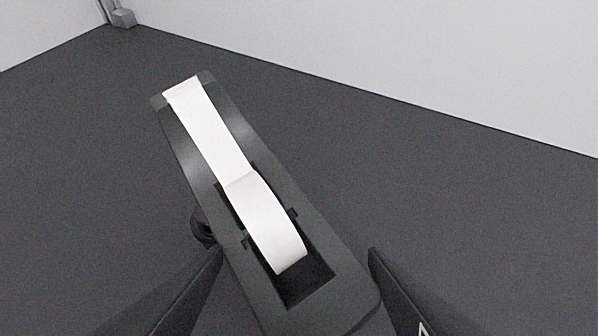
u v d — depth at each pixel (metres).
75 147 0.386
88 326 0.251
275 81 0.476
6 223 0.315
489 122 0.398
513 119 0.381
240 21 0.486
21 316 0.256
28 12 0.503
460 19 0.339
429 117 0.416
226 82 0.475
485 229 0.304
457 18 0.340
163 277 0.276
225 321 0.252
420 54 0.384
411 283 0.114
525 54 0.331
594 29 0.291
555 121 0.360
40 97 0.455
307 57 0.469
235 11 0.478
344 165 0.361
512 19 0.316
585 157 0.366
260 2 0.446
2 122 0.419
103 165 0.366
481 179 0.346
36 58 0.528
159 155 0.375
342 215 0.317
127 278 0.276
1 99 0.453
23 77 0.490
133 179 0.351
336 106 0.434
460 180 0.345
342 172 0.354
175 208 0.325
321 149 0.379
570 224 0.307
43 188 0.344
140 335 0.081
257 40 0.494
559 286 0.267
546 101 0.350
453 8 0.335
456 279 0.272
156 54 0.533
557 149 0.375
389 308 0.122
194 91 0.172
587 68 0.313
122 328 0.082
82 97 0.454
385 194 0.334
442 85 0.396
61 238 0.303
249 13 0.468
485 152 0.373
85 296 0.266
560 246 0.292
